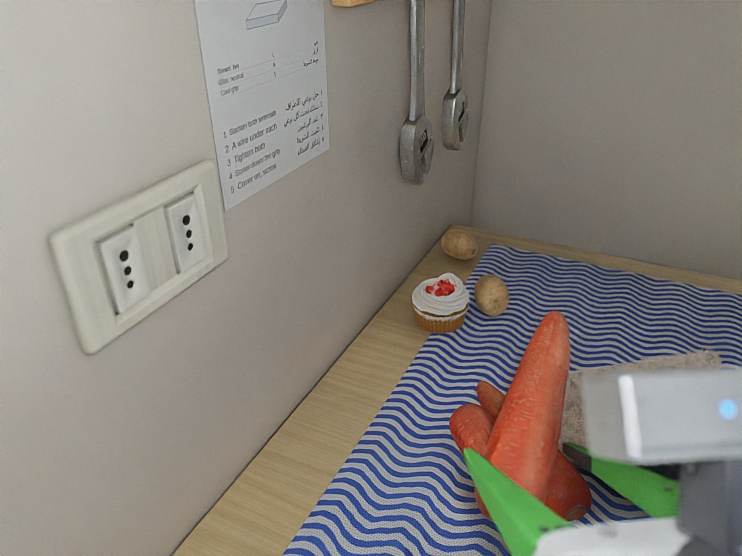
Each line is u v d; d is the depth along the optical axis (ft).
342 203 1.887
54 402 1.047
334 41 1.623
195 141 1.220
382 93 1.971
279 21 1.378
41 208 0.939
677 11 2.530
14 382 0.966
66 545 1.149
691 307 2.368
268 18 1.339
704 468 0.586
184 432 1.409
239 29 1.259
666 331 2.231
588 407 0.604
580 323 2.278
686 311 2.344
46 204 0.945
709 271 2.976
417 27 1.653
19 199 0.902
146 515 1.350
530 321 2.292
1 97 0.843
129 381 1.204
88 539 1.200
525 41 2.857
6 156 0.869
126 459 1.248
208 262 1.301
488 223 3.402
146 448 1.298
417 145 1.796
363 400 1.925
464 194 3.164
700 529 0.601
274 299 1.643
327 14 1.560
